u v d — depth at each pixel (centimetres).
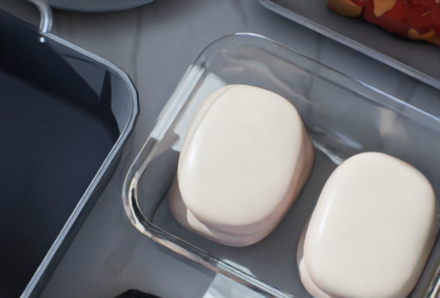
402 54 78.2
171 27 79.0
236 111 69.6
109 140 75.1
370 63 78.1
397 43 78.6
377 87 77.3
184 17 79.4
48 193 73.5
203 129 69.2
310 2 79.9
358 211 66.7
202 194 67.5
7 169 74.2
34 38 71.6
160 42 78.5
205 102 70.5
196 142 68.8
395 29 77.7
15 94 76.5
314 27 76.4
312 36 78.9
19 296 70.5
